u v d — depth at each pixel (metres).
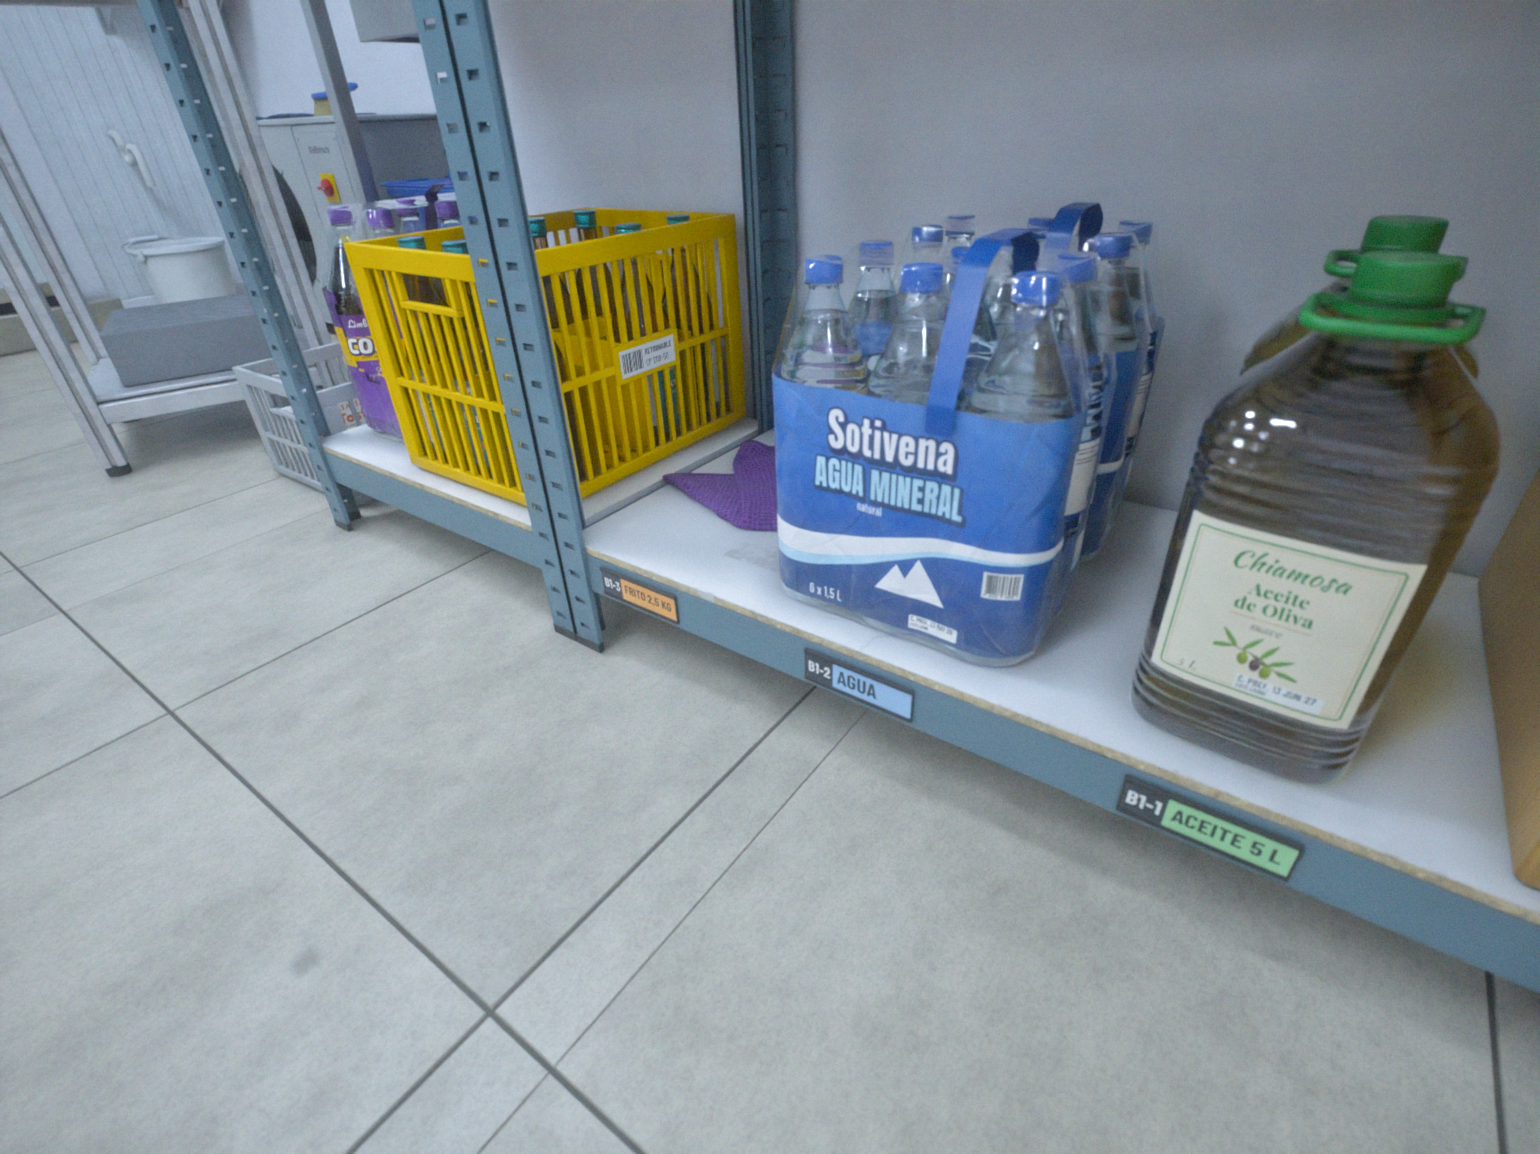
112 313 1.614
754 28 0.905
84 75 2.416
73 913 0.650
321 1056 0.542
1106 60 0.748
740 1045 0.538
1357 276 0.438
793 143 0.965
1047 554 0.597
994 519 0.577
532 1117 0.504
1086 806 0.708
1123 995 0.558
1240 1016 0.543
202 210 2.756
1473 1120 0.483
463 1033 0.552
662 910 0.632
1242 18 0.677
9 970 0.607
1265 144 0.706
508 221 0.713
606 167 1.175
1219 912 0.612
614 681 0.891
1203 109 0.721
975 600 0.620
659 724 0.825
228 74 1.338
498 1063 0.534
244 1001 0.579
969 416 0.553
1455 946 0.479
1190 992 0.558
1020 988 0.565
